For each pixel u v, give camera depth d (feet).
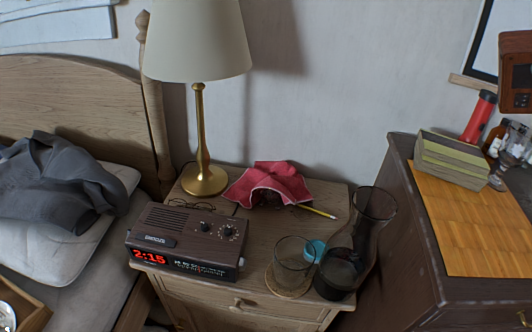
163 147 2.579
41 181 2.128
